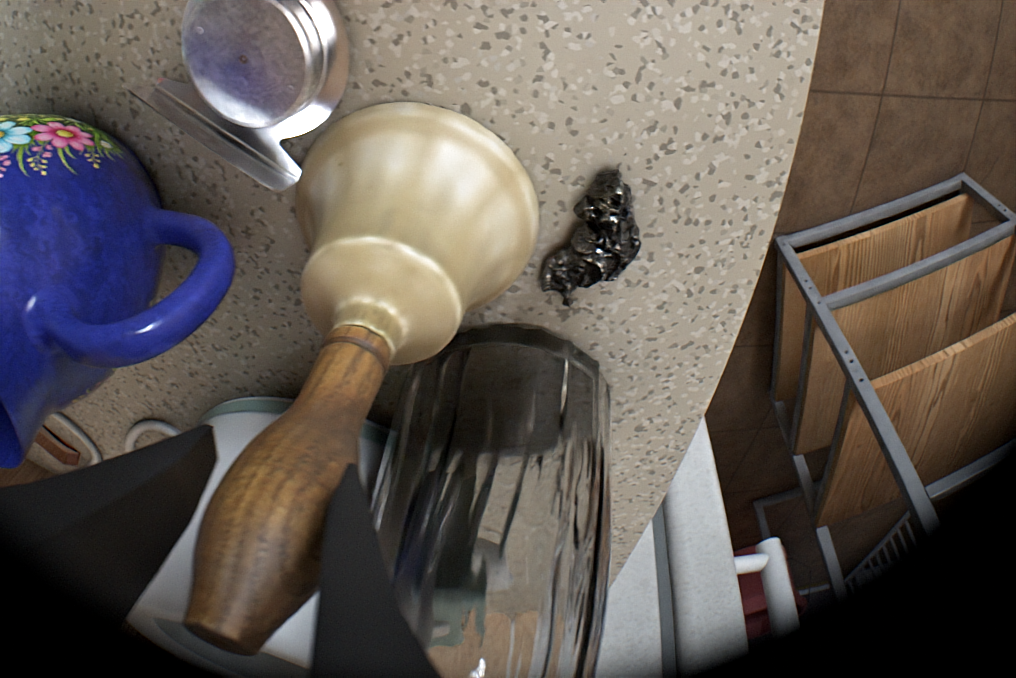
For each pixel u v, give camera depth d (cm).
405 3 19.6
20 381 11.2
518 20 19.2
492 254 18.2
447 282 15.3
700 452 41.2
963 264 82.4
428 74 19.8
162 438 25.5
